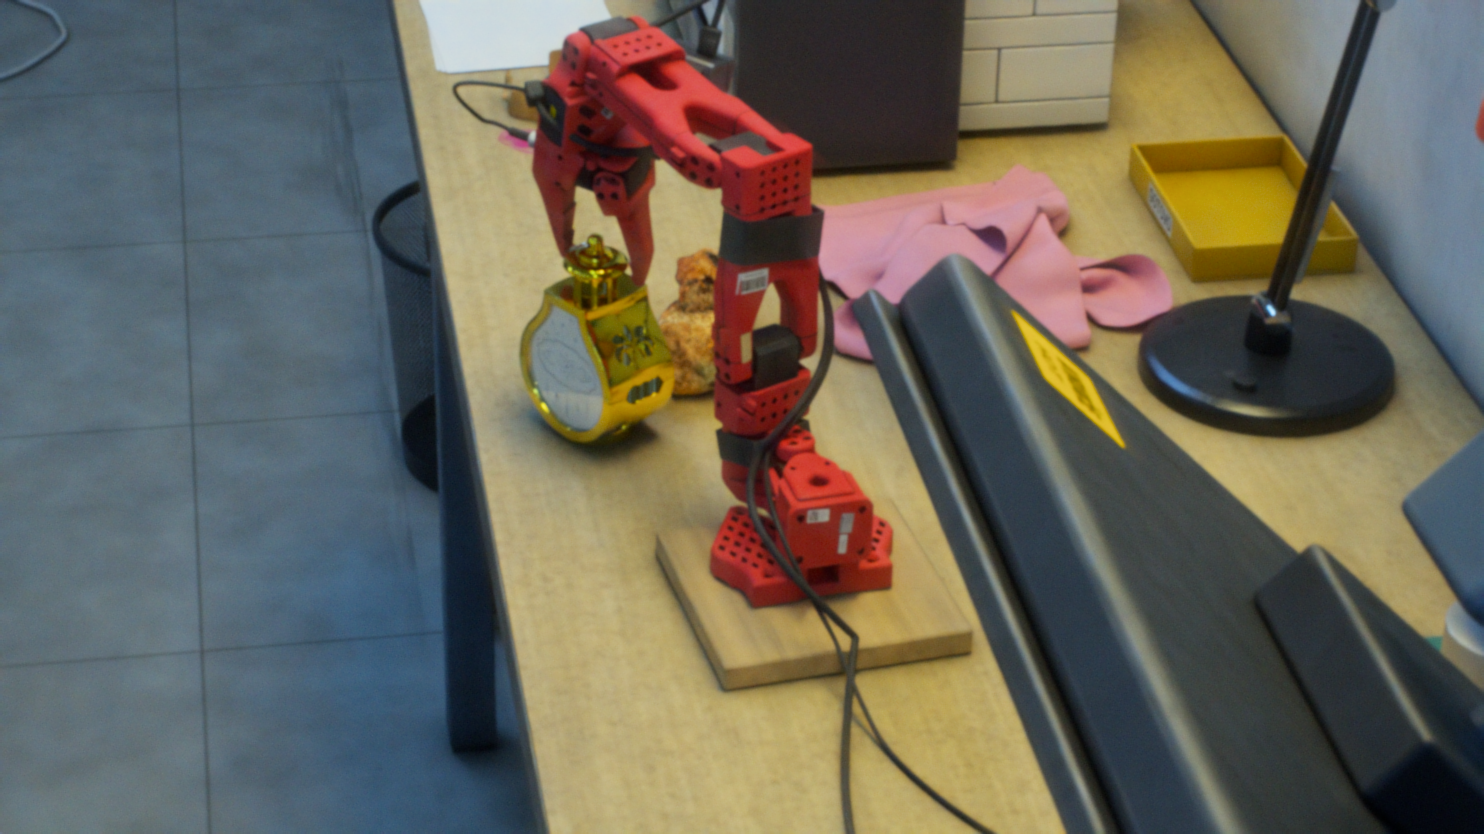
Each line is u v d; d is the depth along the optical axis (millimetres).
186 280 3959
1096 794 939
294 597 3368
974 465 1088
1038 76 2470
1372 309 2267
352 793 3083
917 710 1845
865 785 1784
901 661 1882
